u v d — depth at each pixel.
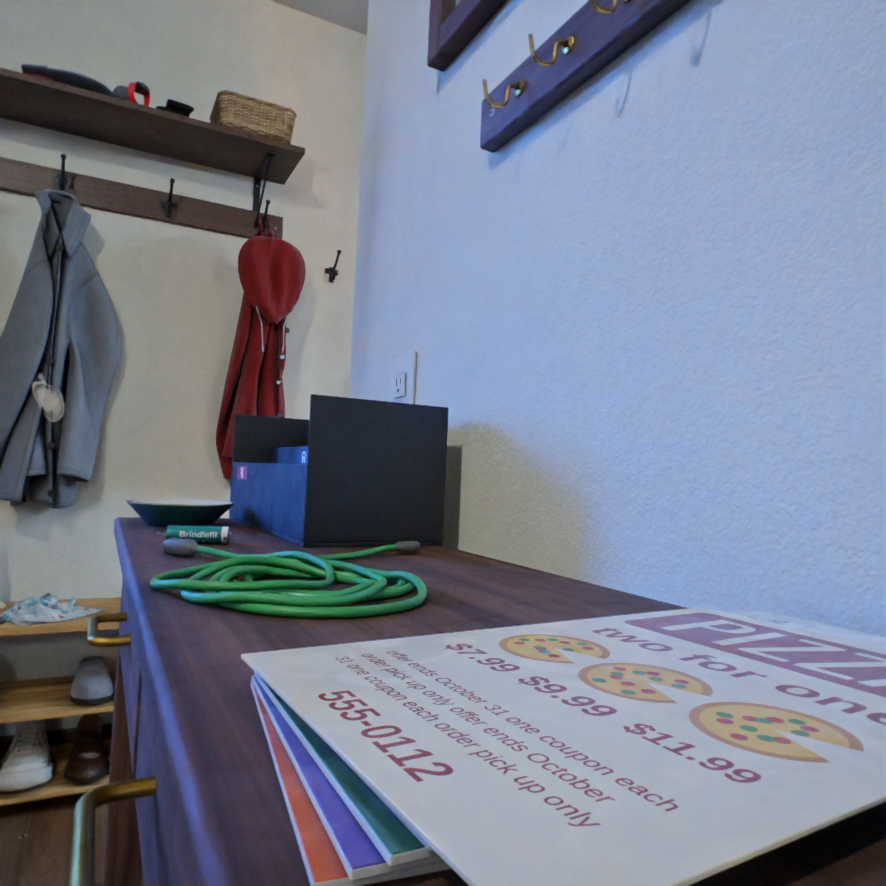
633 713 0.165
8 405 1.742
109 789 0.292
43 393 1.759
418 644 0.222
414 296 0.788
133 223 2.041
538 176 0.570
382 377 0.863
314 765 0.141
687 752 0.142
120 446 2.009
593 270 0.497
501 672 0.195
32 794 1.598
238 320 2.069
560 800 0.119
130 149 2.043
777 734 0.155
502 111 0.596
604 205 0.491
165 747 0.170
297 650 0.209
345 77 2.369
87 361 1.917
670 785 0.127
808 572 0.334
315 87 2.318
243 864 0.112
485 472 0.618
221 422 2.064
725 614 0.297
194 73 2.135
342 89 2.363
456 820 0.110
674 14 0.439
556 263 0.539
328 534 0.569
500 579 0.433
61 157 1.871
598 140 0.501
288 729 0.160
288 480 0.608
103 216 2.004
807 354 0.341
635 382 0.451
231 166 2.135
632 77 0.472
